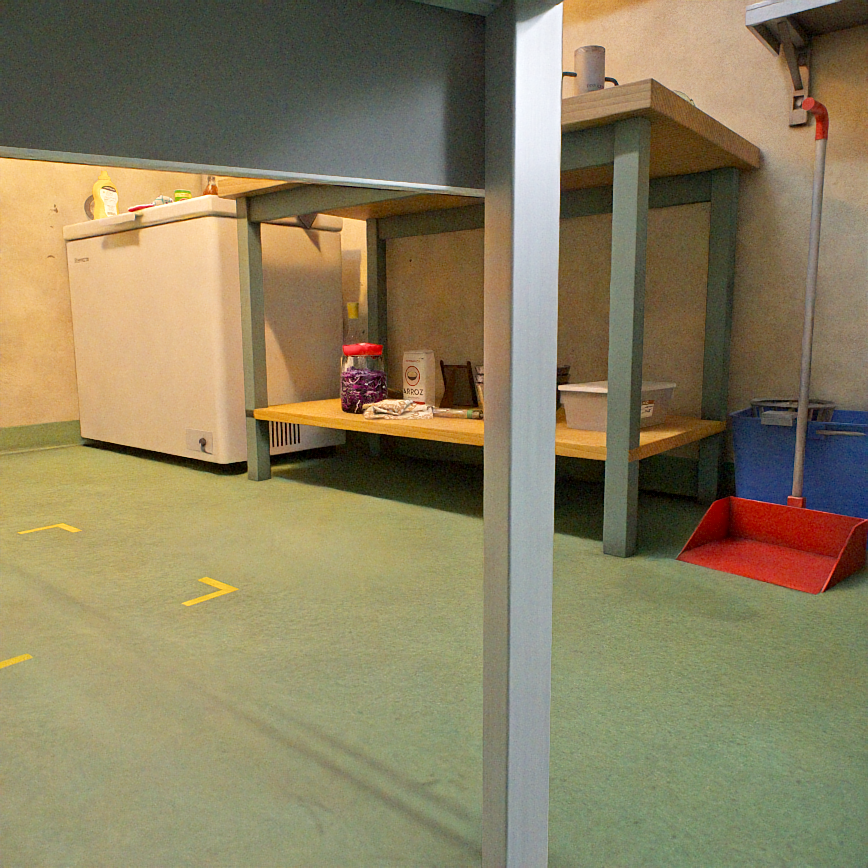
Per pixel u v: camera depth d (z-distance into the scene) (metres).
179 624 1.107
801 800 0.685
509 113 0.483
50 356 2.772
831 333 1.685
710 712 0.844
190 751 0.772
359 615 1.138
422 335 2.486
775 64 1.695
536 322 0.507
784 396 1.766
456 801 0.687
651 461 2.003
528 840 0.566
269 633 1.072
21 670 0.959
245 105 0.454
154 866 0.606
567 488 2.038
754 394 1.811
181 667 0.965
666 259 1.914
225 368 2.191
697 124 1.411
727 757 0.755
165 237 2.273
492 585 0.549
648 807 0.677
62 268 2.778
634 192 1.315
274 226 2.284
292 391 2.399
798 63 1.662
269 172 0.466
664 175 1.797
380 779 0.721
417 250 2.456
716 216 1.734
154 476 2.244
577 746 0.776
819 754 0.759
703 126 1.436
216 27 0.441
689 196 1.782
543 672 0.551
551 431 0.525
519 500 0.521
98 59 0.416
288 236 2.330
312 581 1.294
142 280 2.391
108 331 2.579
